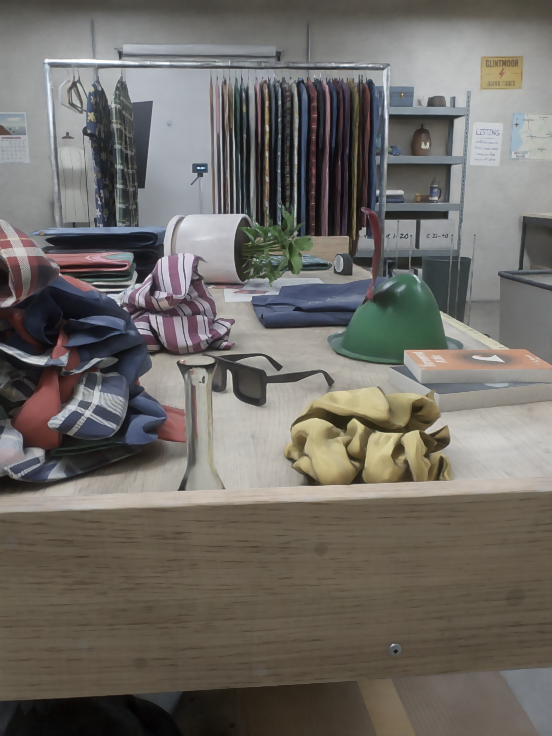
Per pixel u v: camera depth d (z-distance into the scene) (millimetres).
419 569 443
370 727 850
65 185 5926
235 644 446
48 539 416
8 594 423
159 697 1245
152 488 646
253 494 428
